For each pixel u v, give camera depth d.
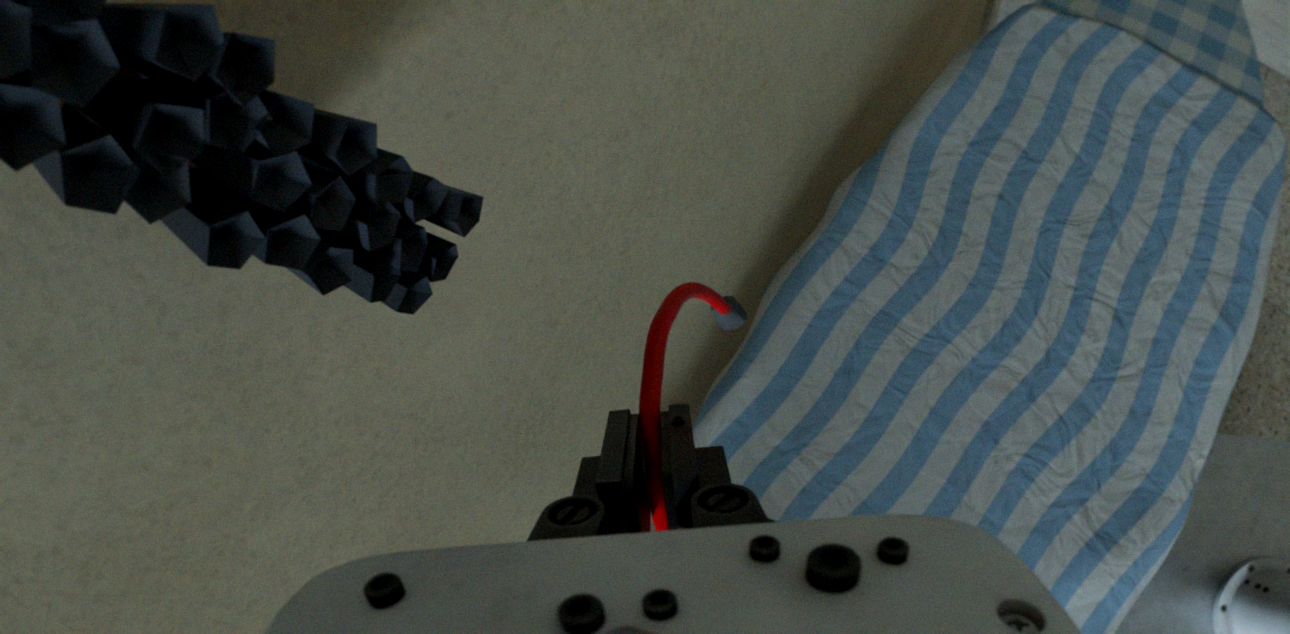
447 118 0.163
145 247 0.106
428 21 0.134
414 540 0.286
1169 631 0.496
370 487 0.234
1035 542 0.386
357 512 0.235
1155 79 0.358
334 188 0.085
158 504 0.143
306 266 0.089
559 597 0.061
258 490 0.179
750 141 0.354
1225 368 0.343
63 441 0.108
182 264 0.117
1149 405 0.365
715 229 0.391
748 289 0.527
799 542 0.068
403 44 0.133
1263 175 0.328
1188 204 0.354
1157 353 0.363
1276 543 0.464
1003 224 0.398
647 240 0.322
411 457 0.249
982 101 0.399
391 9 0.122
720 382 0.457
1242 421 1.021
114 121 0.051
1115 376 0.373
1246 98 0.333
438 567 0.068
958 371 0.406
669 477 0.112
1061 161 0.384
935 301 0.412
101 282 0.100
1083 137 0.379
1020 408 0.393
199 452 0.150
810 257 0.435
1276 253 0.991
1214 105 0.343
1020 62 0.391
